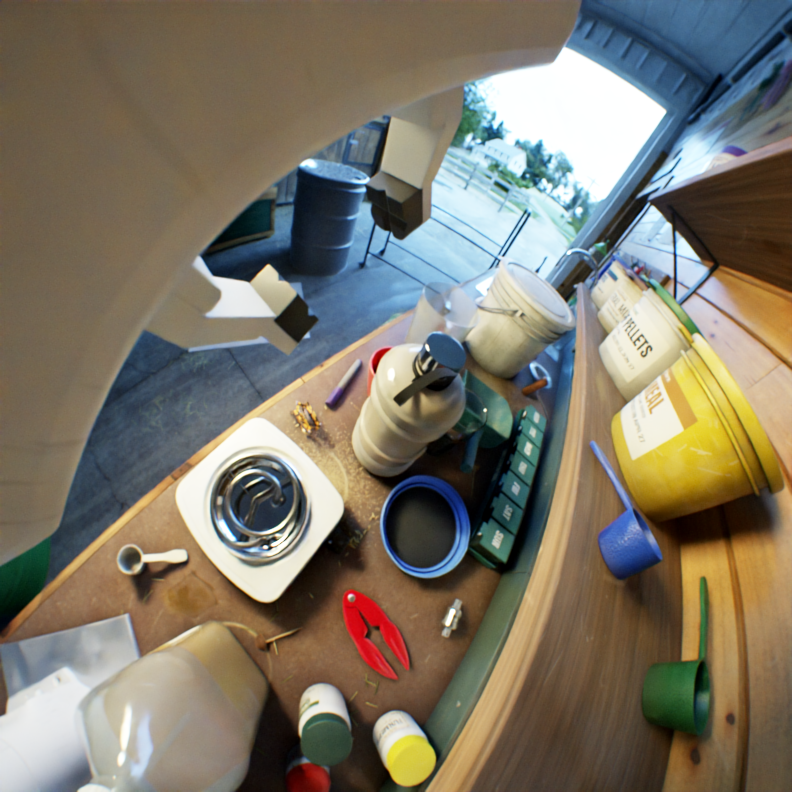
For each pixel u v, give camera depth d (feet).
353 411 1.680
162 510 0.854
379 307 7.120
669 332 0.718
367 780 0.489
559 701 0.222
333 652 0.865
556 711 0.210
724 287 0.938
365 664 0.879
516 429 2.214
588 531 0.446
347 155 9.003
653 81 3.083
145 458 2.733
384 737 0.586
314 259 6.433
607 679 0.255
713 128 1.703
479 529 1.467
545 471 1.940
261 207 6.010
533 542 1.410
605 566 0.409
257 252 6.444
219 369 4.173
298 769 0.385
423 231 12.336
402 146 0.188
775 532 0.262
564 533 0.429
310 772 0.388
